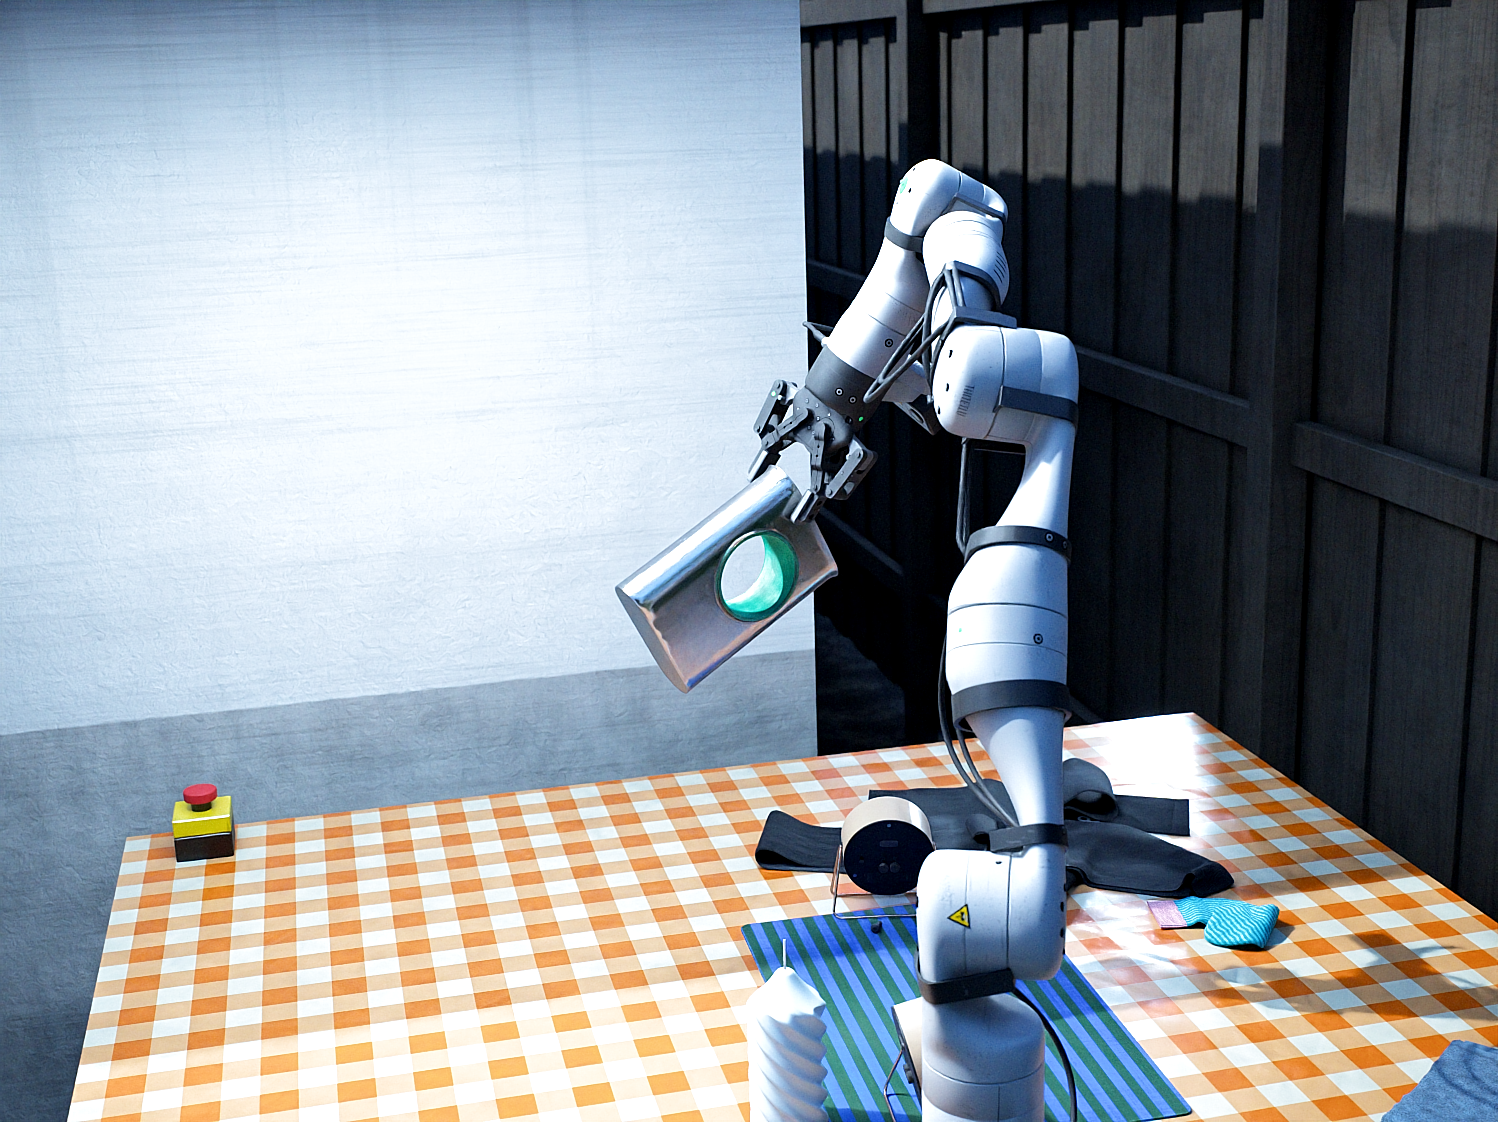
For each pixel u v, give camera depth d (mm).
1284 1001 1848
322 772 2547
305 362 2409
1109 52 3599
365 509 2474
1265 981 1889
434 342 2442
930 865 1360
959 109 4448
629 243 2472
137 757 2481
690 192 2475
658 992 1909
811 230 5752
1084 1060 1748
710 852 2246
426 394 2456
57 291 2317
